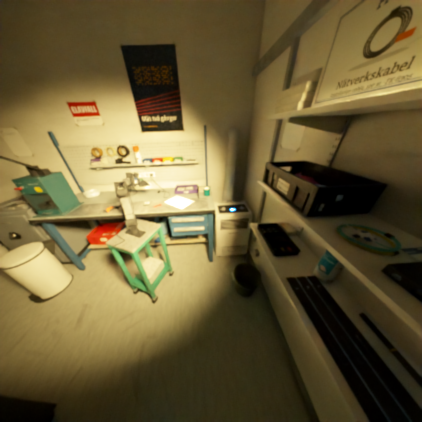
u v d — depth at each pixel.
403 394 0.348
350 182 0.518
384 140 0.448
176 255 1.960
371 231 0.404
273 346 1.116
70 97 1.371
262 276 1.485
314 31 0.684
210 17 1.150
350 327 0.466
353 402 0.346
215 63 1.296
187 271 1.733
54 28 1.139
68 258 1.815
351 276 0.573
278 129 1.010
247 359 1.059
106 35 1.173
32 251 1.336
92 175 1.750
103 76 1.304
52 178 1.281
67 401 0.922
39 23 1.122
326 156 0.657
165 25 1.160
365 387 0.359
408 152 0.398
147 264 1.479
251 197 1.685
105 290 1.562
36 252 1.336
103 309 1.394
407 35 0.233
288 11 0.861
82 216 1.317
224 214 1.540
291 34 0.778
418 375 0.367
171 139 1.611
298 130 0.829
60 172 1.357
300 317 0.503
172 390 0.946
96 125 1.504
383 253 0.333
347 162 0.565
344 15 0.328
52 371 1.041
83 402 0.916
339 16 0.339
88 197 1.675
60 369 1.049
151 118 1.494
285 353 1.080
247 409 0.872
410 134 0.392
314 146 0.722
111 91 1.363
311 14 0.641
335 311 0.507
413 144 0.388
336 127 0.559
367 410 0.331
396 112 0.418
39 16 1.104
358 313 0.507
